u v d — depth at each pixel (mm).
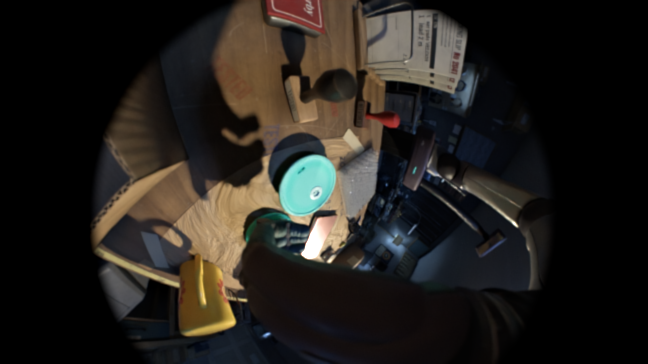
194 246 65
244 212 112
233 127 51
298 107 65
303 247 115
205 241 79
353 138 159
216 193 73
